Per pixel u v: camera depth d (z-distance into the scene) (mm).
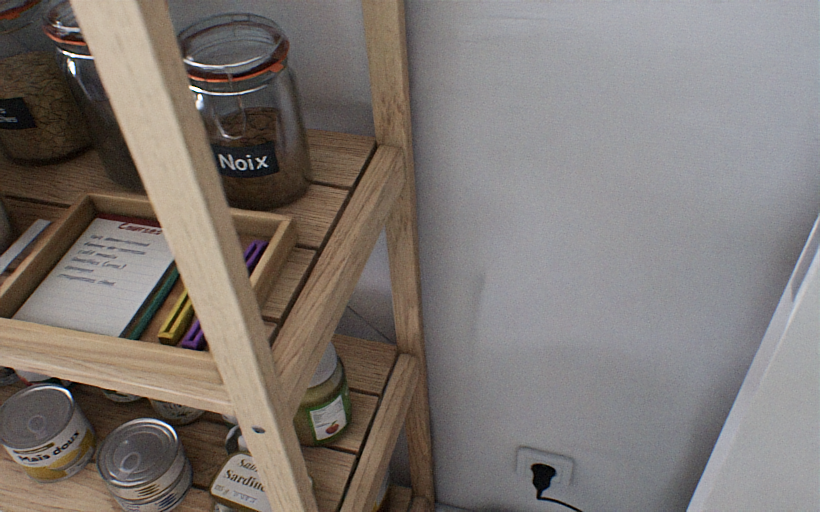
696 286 833
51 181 747
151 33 331
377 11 661
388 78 706
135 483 820
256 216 652
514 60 698
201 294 458
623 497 1184
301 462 617
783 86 648
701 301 847
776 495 747
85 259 651
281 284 634
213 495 825
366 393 979
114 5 323
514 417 1113
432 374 1093
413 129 786
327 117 807
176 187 394
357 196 710
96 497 890
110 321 601
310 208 701
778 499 751
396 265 890
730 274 808
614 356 954
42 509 883
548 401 1061
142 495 832
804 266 565
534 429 1120
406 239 854
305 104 803
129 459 841
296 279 638
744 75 650
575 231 824
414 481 1263
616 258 836
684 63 657
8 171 761
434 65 725
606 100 702
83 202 678
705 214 762
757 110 669
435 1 679
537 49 684
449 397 1123
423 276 946
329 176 732
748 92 660
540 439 1134
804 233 747
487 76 718
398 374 989
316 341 613
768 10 607
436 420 1179
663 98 685
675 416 1005
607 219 800
